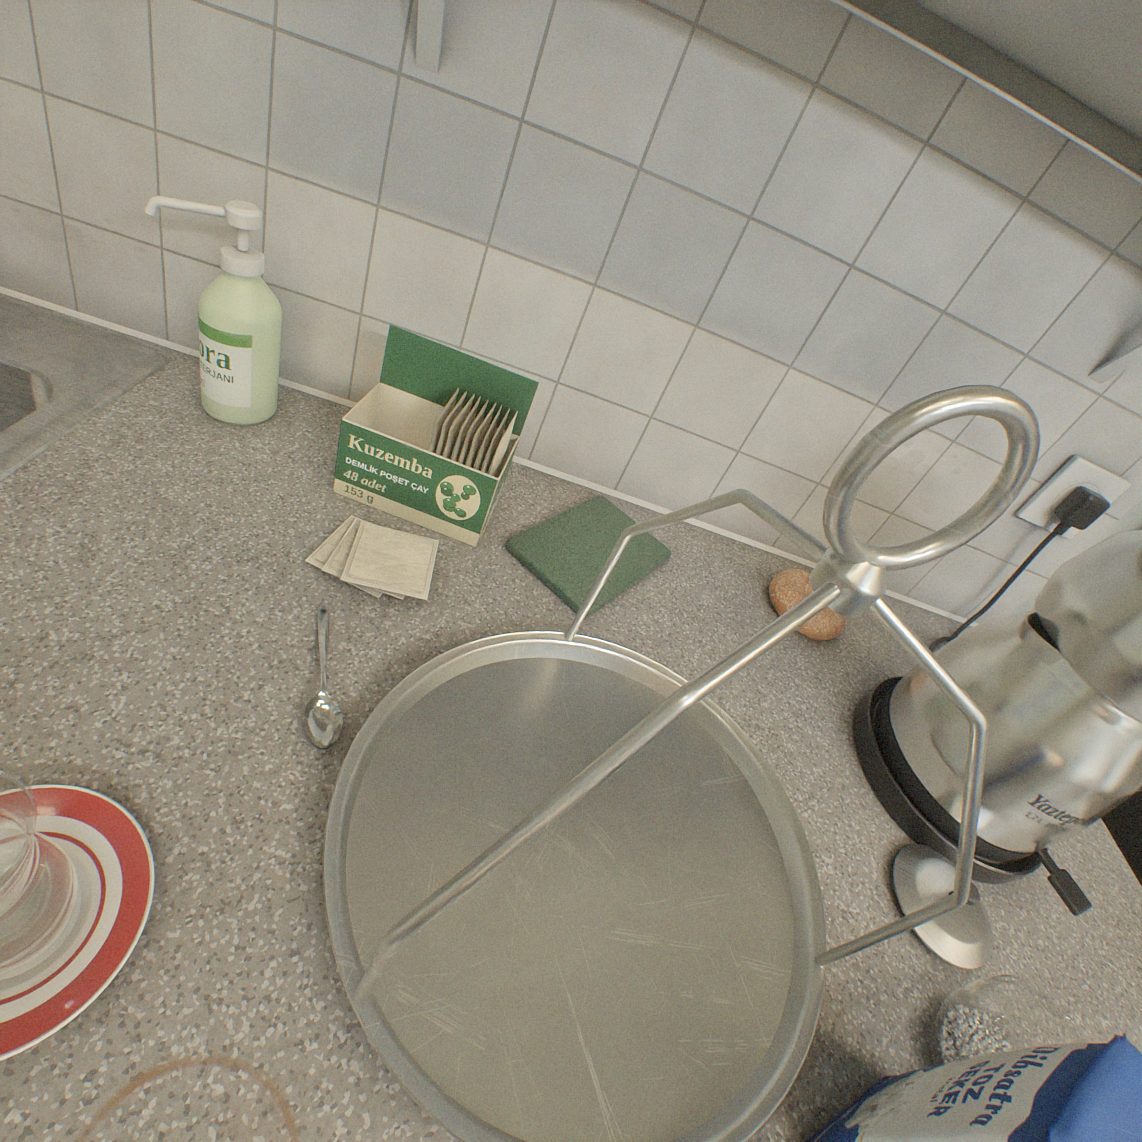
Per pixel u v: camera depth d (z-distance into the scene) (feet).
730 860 1.217
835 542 0.579
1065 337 1.608
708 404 1.873
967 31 1.202
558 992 0.932
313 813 1.022
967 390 0.475
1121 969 1.343
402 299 1.735
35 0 1.289
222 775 1.011
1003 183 1.384
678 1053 0.918
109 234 1.654
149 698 1.059
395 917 0.935
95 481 1.374
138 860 0.834
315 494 1.613
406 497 1.611
